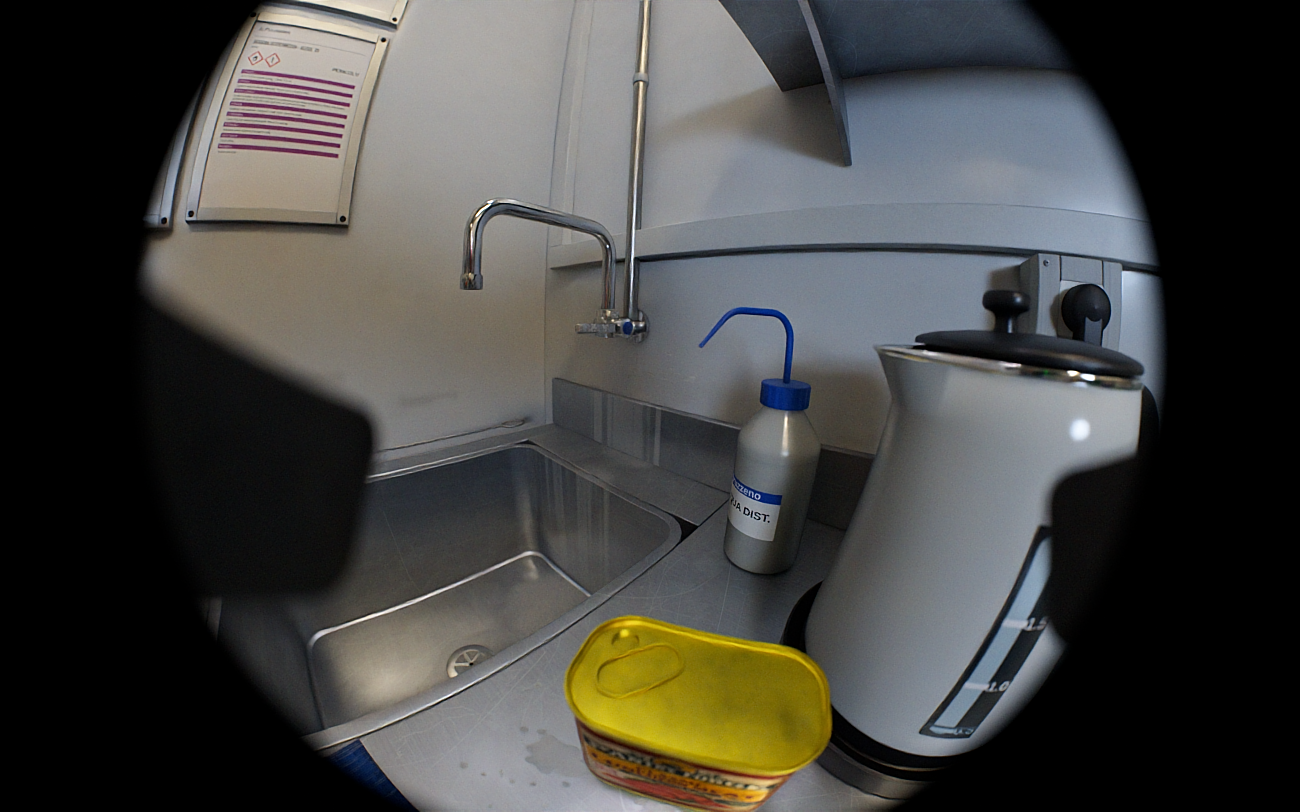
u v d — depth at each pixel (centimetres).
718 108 37.6
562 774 8.7
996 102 17.5
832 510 30.8
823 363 32.8
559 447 51.4
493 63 46.8
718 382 41.3
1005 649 5.5
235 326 25.2
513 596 42.3
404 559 36.5
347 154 32.6
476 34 42.5
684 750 6.7
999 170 19.1
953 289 23.8
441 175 45.2
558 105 59.5
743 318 38.5
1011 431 7.4
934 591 8.4
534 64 53.1
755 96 34.2
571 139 54.8
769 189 34.9
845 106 26.7
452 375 51.6
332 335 36.2
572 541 46.1
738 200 37.5
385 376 42.9
